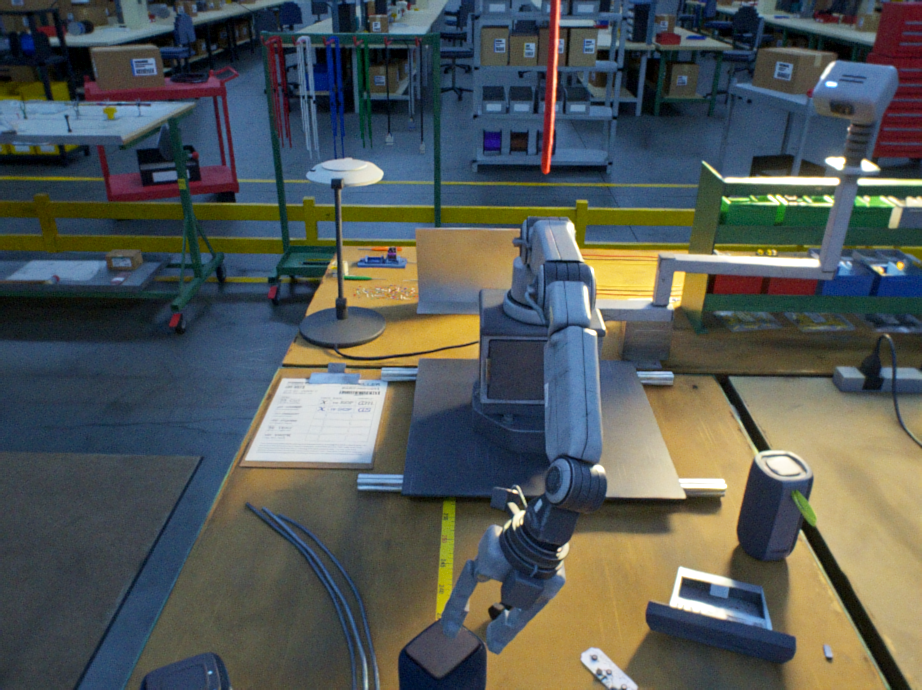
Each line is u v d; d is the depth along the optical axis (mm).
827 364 1599
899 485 1233
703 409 1438
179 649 935
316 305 1856
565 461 707
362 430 1362
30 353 3478
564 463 706
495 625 819
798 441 1344
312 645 942
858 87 1021
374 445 1322
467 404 1391
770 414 1423
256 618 980
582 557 1082
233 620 977
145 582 2213
